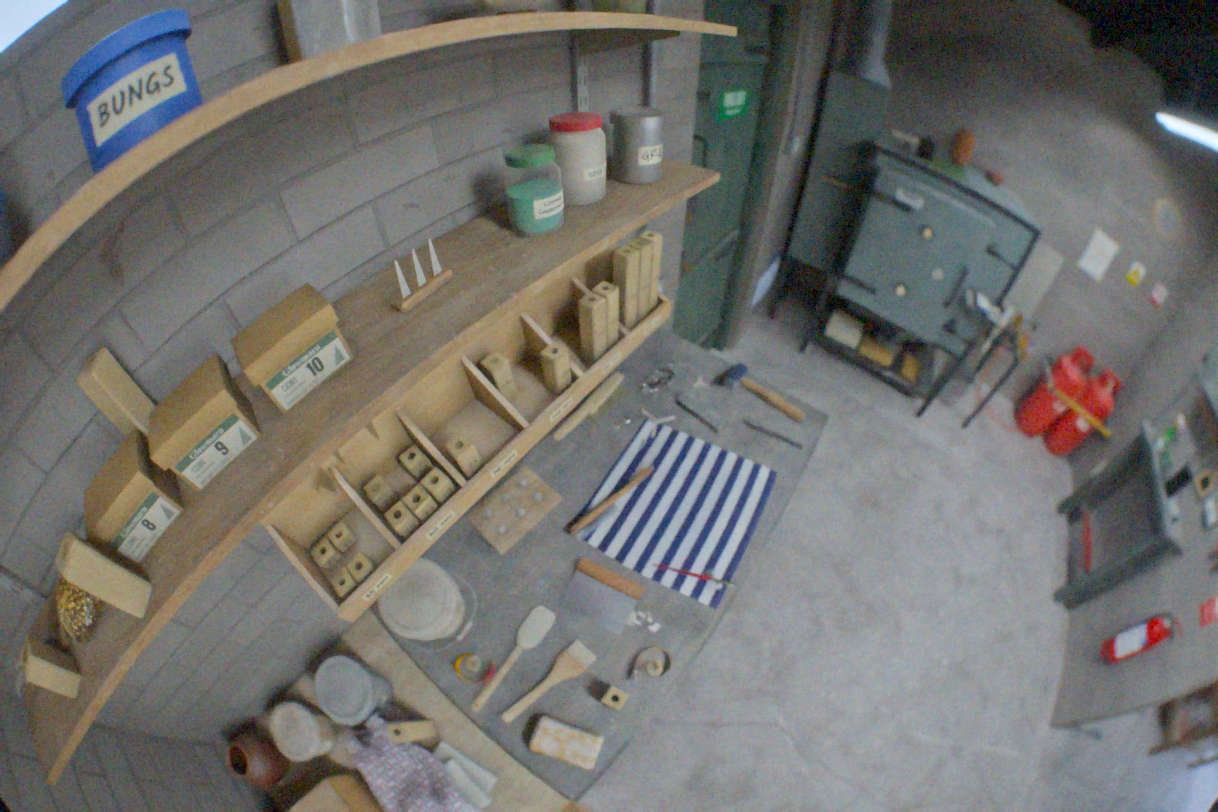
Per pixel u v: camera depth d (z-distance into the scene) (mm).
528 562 878
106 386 185
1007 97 1211
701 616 794
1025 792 599
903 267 1665
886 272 1747
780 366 2509
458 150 492
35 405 127
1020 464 1923
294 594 571
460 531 922
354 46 167
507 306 429
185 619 359
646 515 954
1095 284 1355
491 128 512
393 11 295
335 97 315
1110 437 1403
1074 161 1093
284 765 448
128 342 230
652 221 1018
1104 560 1095
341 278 449
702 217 1534
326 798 382
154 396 277
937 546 1662
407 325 403
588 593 827
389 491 599
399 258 510
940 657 1282
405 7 302
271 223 335
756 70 1269
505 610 803
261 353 279
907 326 1830
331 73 168
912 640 1371
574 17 278
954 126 1589
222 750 414
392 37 182
